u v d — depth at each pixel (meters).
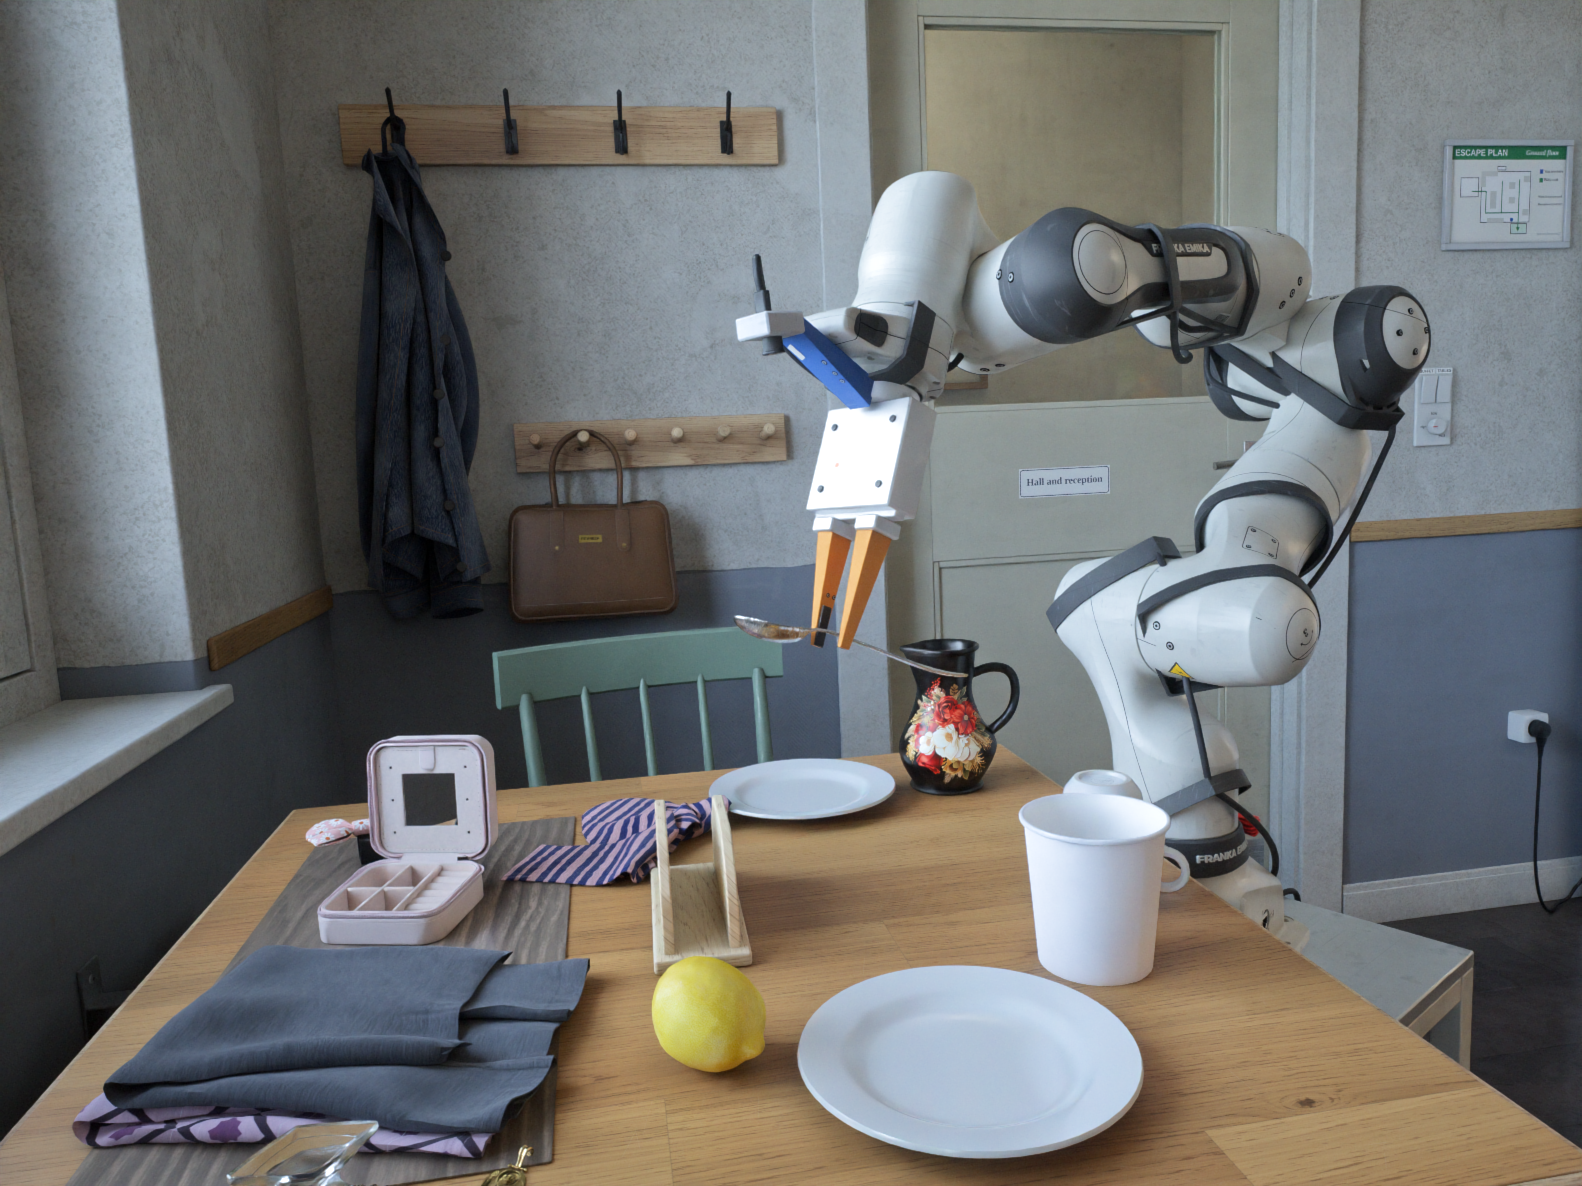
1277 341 1.051
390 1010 0.668
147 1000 0.740
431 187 1.896
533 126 1.896
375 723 1.988
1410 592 2.326
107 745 1.054
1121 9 2.147
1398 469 2.286
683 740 2.090
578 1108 0.594
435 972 0.721
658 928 0.792
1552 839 2.465
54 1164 0.565
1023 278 0.805
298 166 1.856
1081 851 0.684
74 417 1.257
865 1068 0.606
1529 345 2.305
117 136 1.230
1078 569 1.057
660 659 1.526
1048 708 2.310
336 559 1.942
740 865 0.936
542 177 1.925
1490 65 2.213
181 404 1.322
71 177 1.227
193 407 1.360
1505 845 2.445
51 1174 0.557
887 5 2.068
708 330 2.007
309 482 1.880
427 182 1.894
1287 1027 0.642
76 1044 0.973
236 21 1.642
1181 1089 0.586
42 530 1.265
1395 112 2.189
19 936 0.894
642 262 1.972
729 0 1.944
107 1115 0.582
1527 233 2.265
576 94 1.919
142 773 1.145
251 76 1.700
